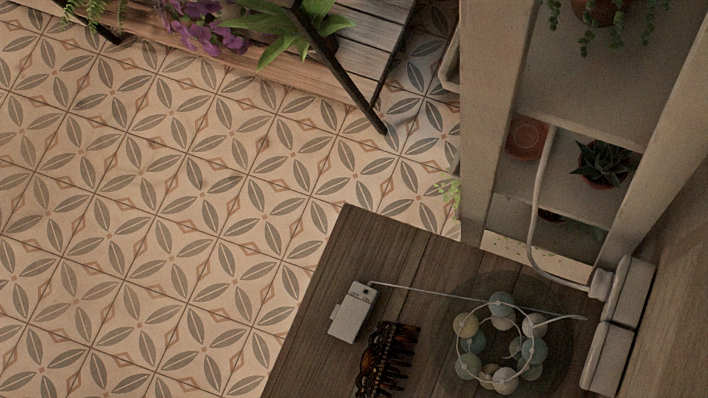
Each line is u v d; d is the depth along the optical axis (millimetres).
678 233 693
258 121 1892
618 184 811
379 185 1851
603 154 836
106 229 1820
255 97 1909
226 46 1658
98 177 1853
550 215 1186
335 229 1007
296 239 1815
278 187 1848
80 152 1870
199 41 1655
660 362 520
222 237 1816
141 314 1768
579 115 550
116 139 1879
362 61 1719
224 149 1873
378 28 1740
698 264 507
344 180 1853
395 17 1747
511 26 362
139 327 1760
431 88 1917
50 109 1899
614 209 892
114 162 1863
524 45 381
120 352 1745
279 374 958
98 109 1899
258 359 1742
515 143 907
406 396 952
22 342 1750
